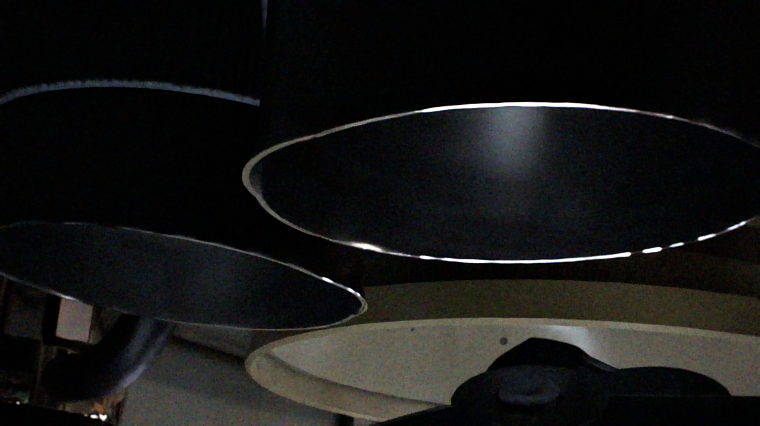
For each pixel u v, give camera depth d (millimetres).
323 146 217
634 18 159
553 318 353
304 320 282
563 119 234
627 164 226
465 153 233
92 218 221
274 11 185
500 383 136
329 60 167
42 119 230
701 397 131
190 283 295
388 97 160
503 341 560
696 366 540
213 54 227
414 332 546
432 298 366
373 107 160
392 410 551
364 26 165
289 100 173
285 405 573
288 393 503
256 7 232
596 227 225
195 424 523
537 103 154
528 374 138
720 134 212
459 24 159
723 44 164
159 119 225
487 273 367
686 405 129
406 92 159
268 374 484
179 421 515
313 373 515
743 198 202
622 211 223
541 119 235
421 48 159
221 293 294
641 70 157
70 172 224
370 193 223
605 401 131
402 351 545
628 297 354
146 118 225
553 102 154
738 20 167
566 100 154
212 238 222
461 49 157
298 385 510
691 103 159
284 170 205
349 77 164
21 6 239
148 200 221
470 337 557
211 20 229
